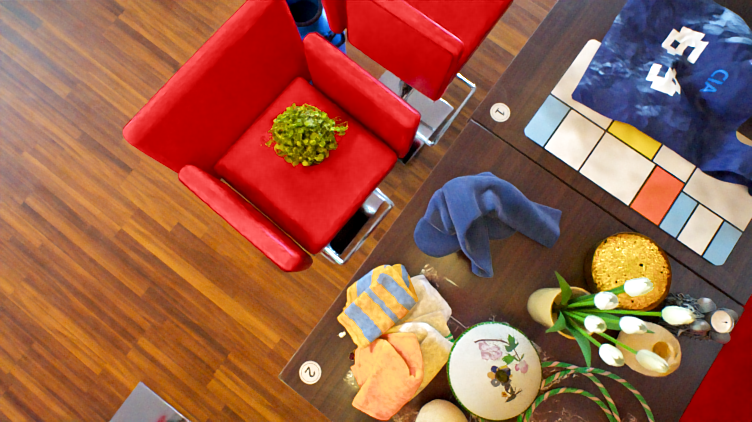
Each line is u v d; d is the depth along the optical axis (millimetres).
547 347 695
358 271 715
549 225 705
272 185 943
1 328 1718
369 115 896
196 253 1766
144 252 1767
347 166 949
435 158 1832
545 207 726
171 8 1952
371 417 677
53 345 1707
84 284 1746
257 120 972
